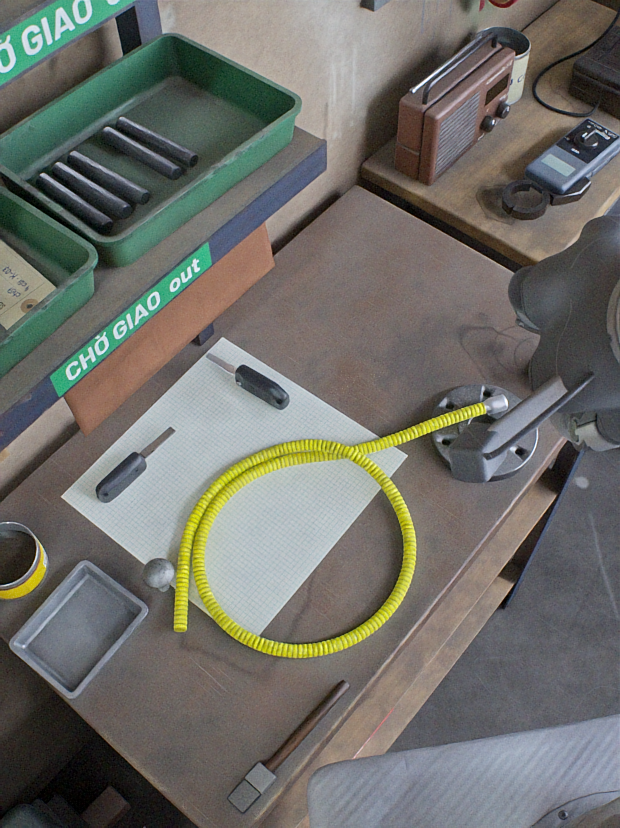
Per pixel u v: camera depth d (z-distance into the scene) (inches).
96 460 38.46
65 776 62.74
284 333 41.90
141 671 33.38
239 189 25.44
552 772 21.05
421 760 21.43
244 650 33.74
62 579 35.50
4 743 53.00
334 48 40.17
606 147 46.74
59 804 59.39
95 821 59.53
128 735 32.06
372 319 42.21
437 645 47.56
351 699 32.60
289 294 43.19
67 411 39.61
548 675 65.84
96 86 26.37
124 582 35.37
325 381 40.36
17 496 37.60
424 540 36.00
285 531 36.37
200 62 27.18
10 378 22.05
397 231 45.29
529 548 61.87
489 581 49.44
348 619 34.30
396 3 42.06
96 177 25.33
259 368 40.81
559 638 67.37
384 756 21.59
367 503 36.95
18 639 33.59
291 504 37.03
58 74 28.29
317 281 43.59
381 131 48.38
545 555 71.18
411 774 21.22
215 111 27.37
